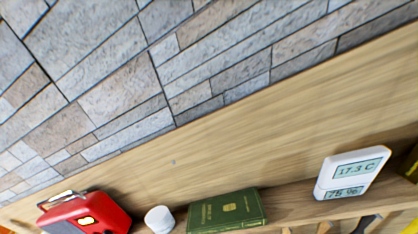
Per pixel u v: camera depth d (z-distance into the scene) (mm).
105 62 245
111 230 417
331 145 287
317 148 293
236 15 202
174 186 392
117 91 273
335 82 220
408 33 182
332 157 244
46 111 307
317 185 287
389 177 273
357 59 201
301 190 330
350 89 224
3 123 335
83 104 292
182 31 215
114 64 246
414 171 246
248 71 240
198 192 402
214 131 283
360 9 190
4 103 302
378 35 205
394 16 192
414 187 246
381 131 263
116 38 225
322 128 266
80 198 397
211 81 253
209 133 286
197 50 228
